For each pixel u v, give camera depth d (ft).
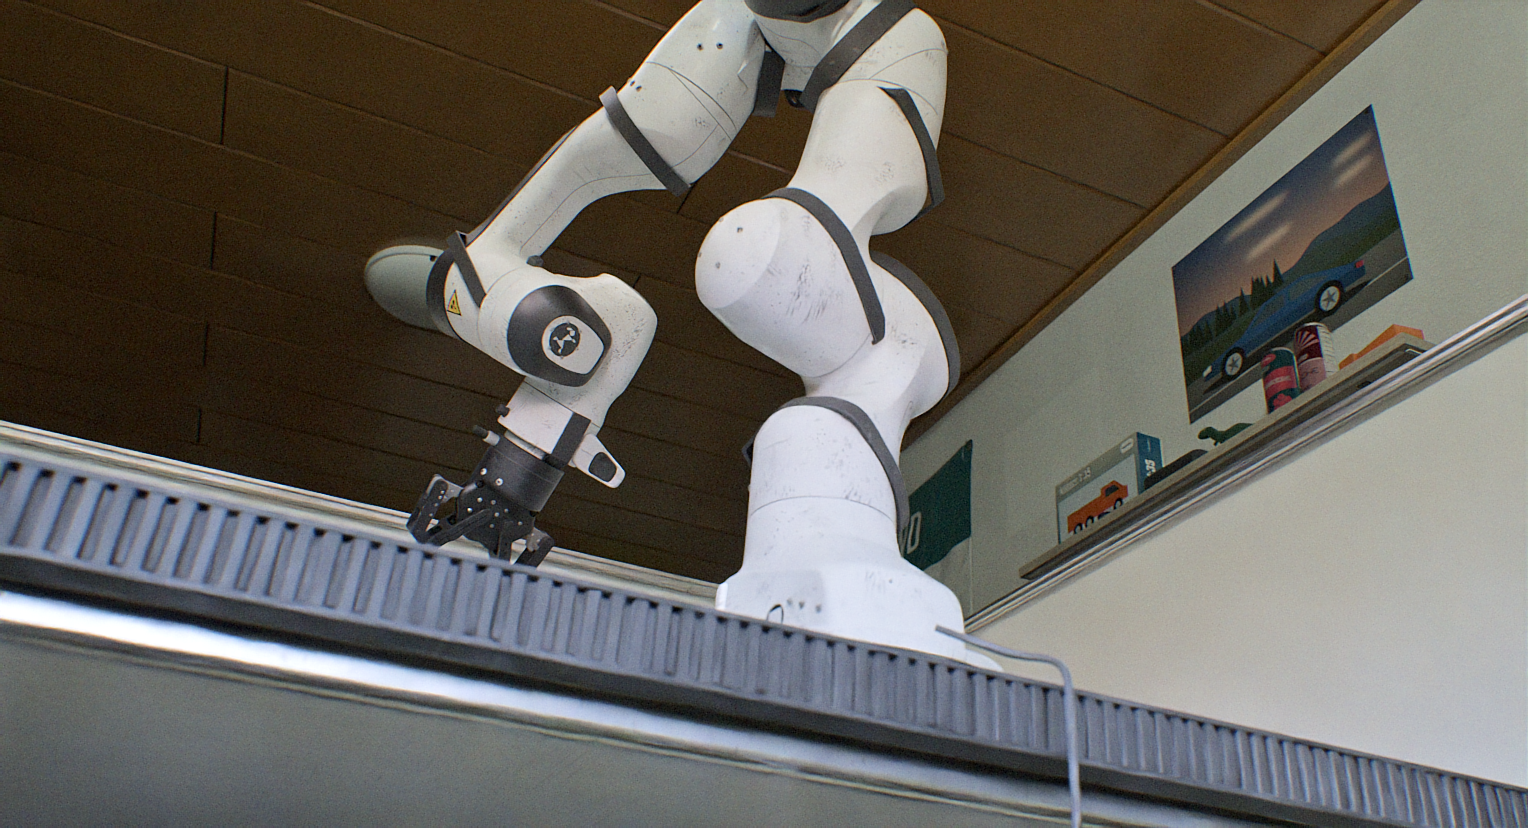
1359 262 7.638
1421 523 4.596
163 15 8.461
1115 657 6.019
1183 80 8.497
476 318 3.736
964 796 2.343
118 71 8.940
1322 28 8.052
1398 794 2.617
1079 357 10.327
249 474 14.460
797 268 3.049
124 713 2.626
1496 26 7.128
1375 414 4.935
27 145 9.683
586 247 10.435
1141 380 9.434
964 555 11.175
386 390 12.641
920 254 10.287
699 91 3.762
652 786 2.938
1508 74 6.959
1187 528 5.787
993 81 8.594
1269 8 7.935
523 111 9.081
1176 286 9.322
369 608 1.859
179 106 9.220
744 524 14.944
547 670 1.986
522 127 9.226
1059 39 8.242
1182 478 7.847
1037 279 10.498
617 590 2.043
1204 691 5.401
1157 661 5.733
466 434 13.358
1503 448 4.364
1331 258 7.873
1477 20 7.272
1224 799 2.460
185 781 3.139
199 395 12.925
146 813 3.504
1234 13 8.004
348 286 11.099
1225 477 5.542
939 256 10.297
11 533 1.695
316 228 10.399
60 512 1.739
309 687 1.975
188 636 1.856
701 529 15.128
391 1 8.254
